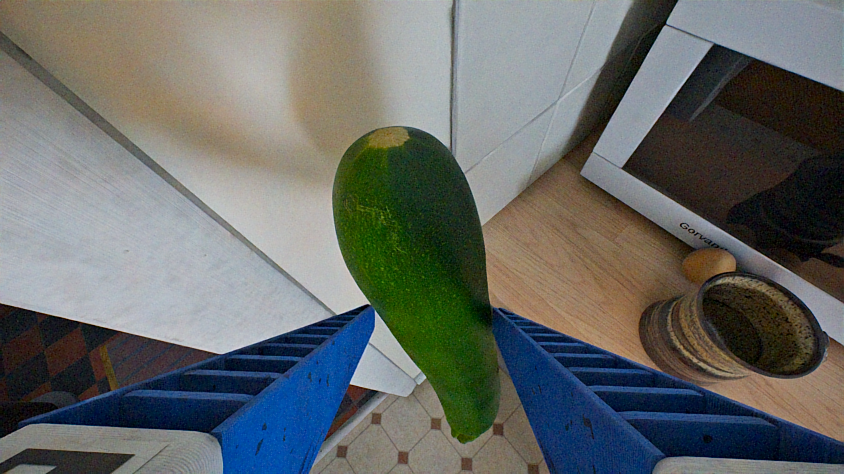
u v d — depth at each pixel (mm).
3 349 1375
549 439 68
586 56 304
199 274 154
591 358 72
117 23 92
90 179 102
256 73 126
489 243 427
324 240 228
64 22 85
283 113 144
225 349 204
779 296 282
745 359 313
